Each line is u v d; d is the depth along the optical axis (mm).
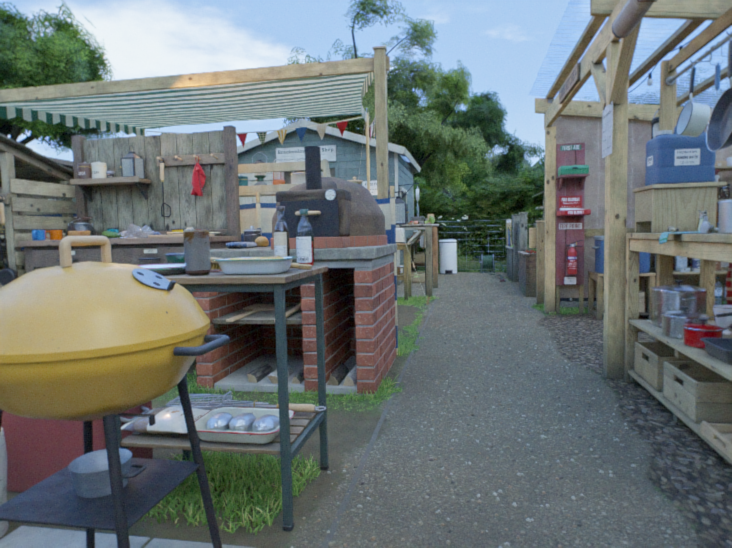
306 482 1840
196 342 1089
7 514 1035
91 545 1348
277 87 4495
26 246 3429
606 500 1669
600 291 4891
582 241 5230
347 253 2722
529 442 2138
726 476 1808
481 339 4181
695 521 1538
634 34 2571
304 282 1694
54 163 3736
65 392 920
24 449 1792
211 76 3949
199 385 2939
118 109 5143
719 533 1475
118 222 3876
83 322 917
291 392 2845
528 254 6668
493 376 3115
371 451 2088
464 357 3600
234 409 1783
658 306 2652
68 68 17414
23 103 4837
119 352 927
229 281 1489
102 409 978
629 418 2371
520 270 7381
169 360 1015
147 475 1190
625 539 1458
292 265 1704
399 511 1634
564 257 5274
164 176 3776
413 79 16405
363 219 2951
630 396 2685
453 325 4832
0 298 954
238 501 1702
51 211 3736
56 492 1121
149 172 3795
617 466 1904
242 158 8970
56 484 1157
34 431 1776
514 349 3803
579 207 5202
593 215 5288
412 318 5281
